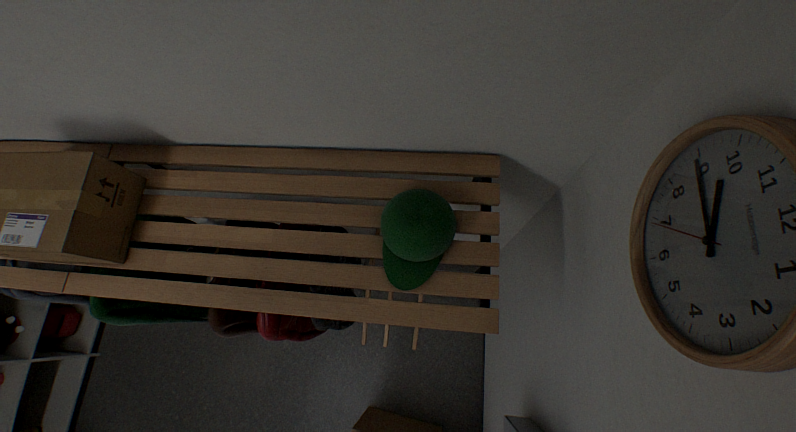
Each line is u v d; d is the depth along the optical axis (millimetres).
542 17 485
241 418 2390
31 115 894
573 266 916
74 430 2476
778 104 374
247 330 1309
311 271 832
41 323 2203
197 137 938
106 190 832
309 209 877
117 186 861
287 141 917
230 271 853
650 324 578
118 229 867
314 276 828
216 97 747
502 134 791
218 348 2539
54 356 2313
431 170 873
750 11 413
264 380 2445
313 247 849
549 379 1044
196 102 772
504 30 512
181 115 832
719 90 459
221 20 540
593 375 768
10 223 767
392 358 2401
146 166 1180
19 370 2126
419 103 707
